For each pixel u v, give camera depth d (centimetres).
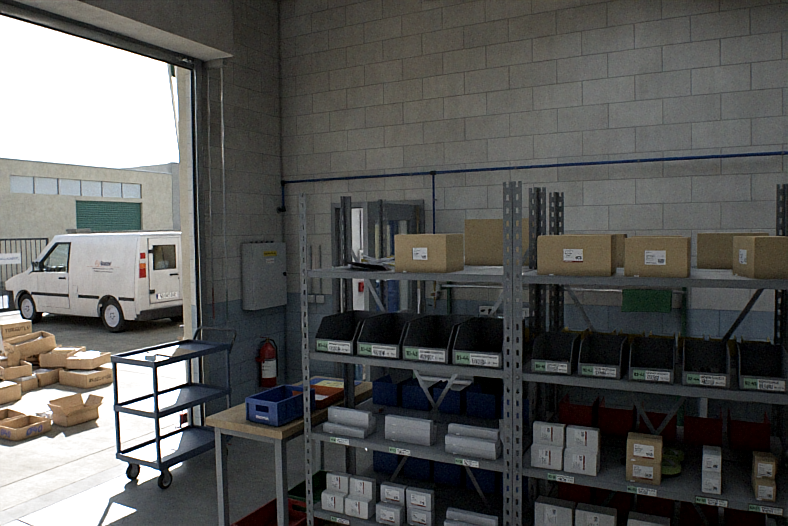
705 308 445.0
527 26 496.4
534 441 240.1
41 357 747.9
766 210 423.1
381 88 562.5
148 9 418.3
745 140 427.1
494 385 498.4
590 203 480.4
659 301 441.6
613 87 467.6
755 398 196.1
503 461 238.0
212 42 474.9
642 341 236.0
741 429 245.8
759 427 242.7
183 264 527.2
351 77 576.9
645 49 455.2
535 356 238.2
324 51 589.6
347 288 313.8
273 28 605.6
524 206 505.5
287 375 630.1
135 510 390.9
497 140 513.4
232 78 553.7
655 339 233.8
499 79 509.8
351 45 575.1
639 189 462.7
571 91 482.7
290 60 609.0
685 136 445.6
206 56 498.1
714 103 435.2
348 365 315.8
